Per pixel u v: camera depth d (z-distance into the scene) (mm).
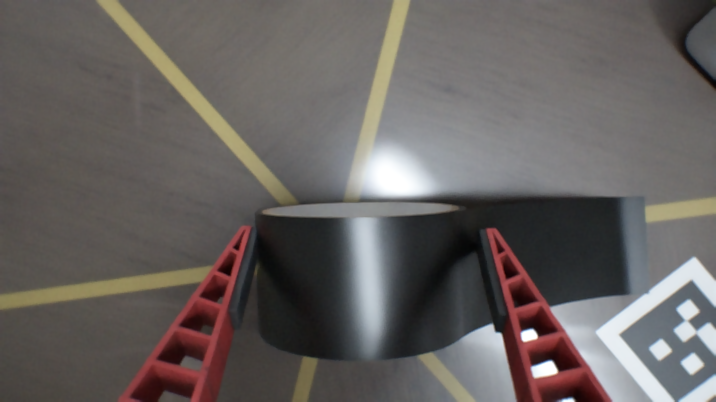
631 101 189
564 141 191
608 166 191
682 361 193
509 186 194
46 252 206
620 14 188
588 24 189
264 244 146
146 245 203
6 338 209
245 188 200
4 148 204
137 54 199
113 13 198
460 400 200
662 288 192
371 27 193
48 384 209
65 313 207
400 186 196
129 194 202
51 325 207
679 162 190
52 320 207
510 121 192
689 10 186
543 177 193
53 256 206
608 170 191
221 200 200
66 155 203
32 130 203
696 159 189
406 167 195
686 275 192
